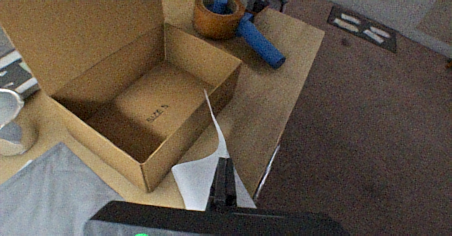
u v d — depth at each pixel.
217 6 0.478
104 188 0.286
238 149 0.354
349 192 1.345
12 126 0.258
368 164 1.486
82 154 0.308
